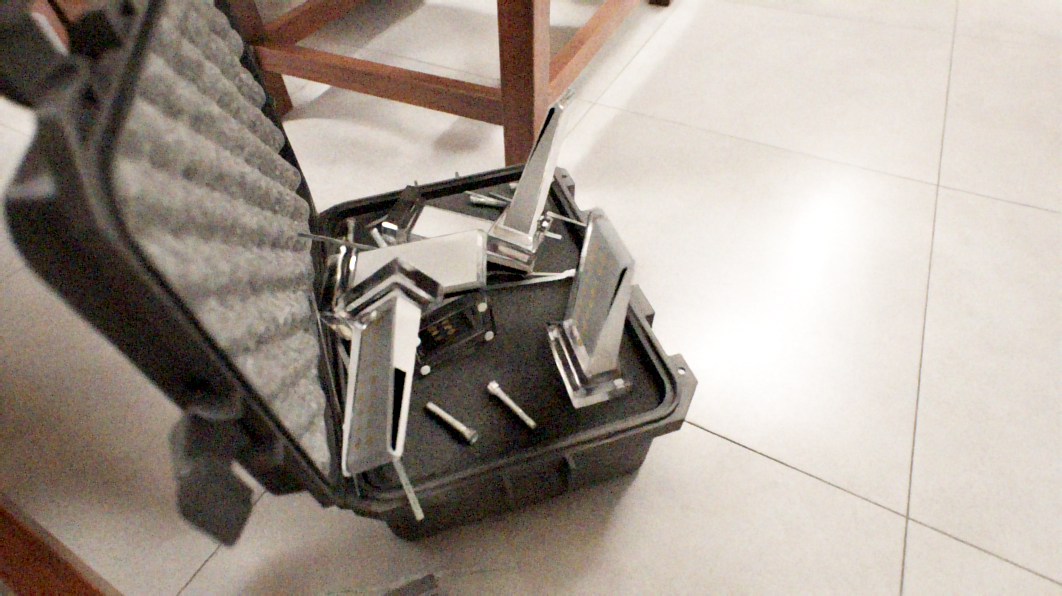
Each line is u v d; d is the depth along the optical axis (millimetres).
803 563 518
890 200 853
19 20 229
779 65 1148
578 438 463
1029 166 893
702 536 538
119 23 274
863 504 552
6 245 868
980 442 590
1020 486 558
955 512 543
